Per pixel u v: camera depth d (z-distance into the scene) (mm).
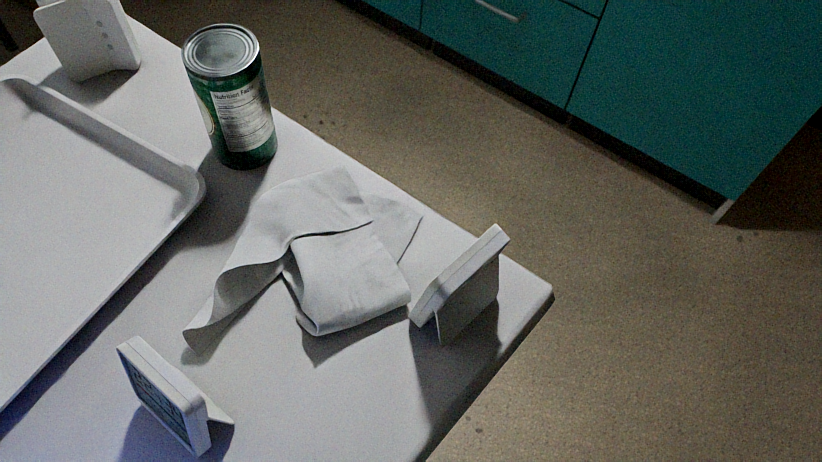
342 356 499
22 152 591
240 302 511
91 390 491
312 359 498
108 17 578
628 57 1255
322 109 1614
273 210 533
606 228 1443
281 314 516
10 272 535
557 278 1389
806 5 988
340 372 493
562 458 1218
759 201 1467
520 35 1387
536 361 1306
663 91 1259
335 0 1789
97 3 565
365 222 549
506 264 532
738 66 1126
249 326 512
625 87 1310
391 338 505
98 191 570
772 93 1122
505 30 1404
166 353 503
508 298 518
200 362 499
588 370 1295
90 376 496
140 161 580
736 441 1226
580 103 1416
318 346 503
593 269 1397
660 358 1303
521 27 1370
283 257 525
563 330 1335
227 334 509
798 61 1055
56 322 513
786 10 1011
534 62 1416
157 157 566
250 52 491
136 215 557
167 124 606
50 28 573
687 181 1454
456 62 1657
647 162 1489
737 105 1181
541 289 521
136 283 531
